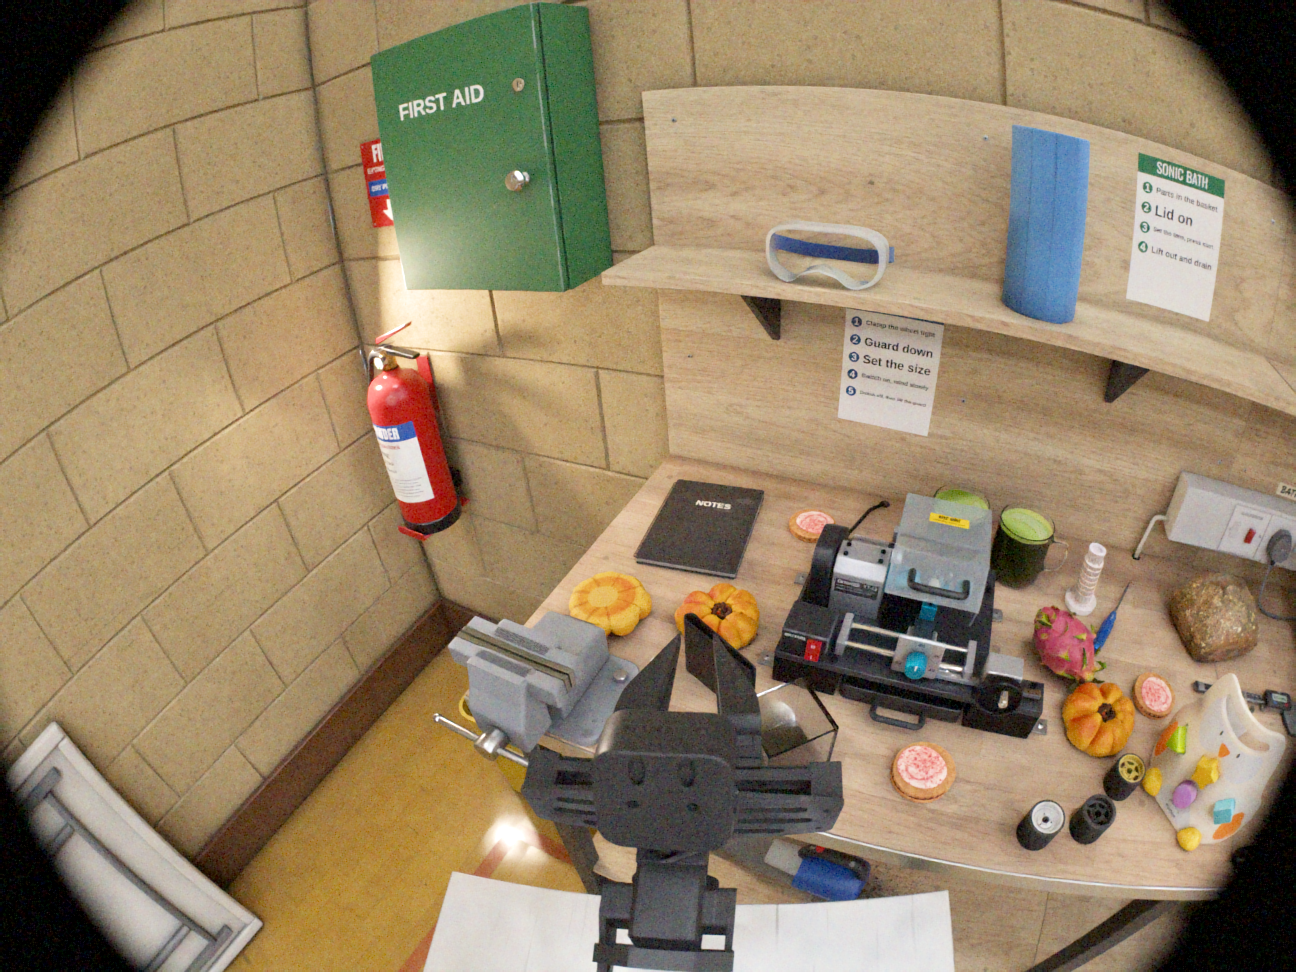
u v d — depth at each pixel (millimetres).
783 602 843
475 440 1450
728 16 724
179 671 1101
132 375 917
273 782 1344
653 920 207
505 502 1518
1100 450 781
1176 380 662
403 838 1377
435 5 882
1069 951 614
